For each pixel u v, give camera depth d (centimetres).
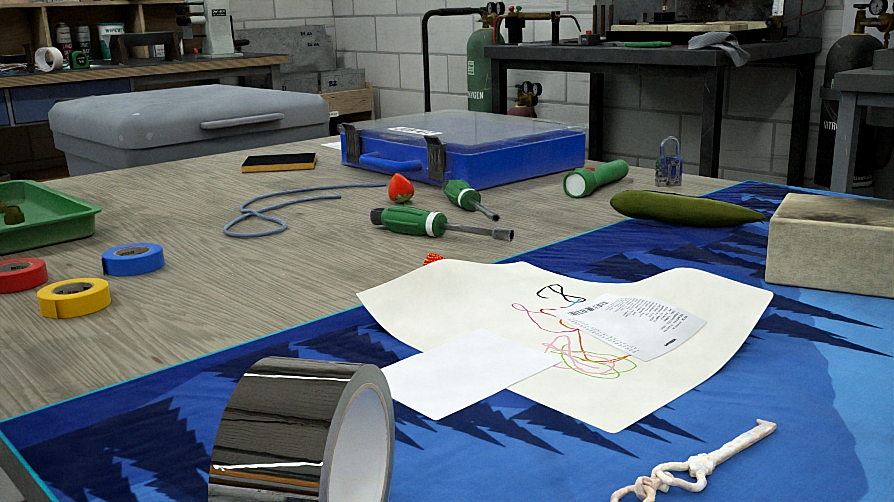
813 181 284.9
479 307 73.0
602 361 62.1
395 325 69.2
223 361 64.6
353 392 37.7
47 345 69.5
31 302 80.0
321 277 84.4
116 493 47.4
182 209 115.3
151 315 75.5
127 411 57.0
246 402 36.7
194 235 101.8
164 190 127.9
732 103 317.5
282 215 110.0
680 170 118.2
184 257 92.9
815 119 295.3
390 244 95.1
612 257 86.9
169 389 60.1
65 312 75.3
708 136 253.5
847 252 73.2
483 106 371.2
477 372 60.8
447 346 65.5
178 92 188.4
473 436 52.2
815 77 292.0
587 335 67.0
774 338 65.3
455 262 76.8
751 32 268.6
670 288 68.3
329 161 146.9
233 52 385.3
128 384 61.2
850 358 61.3
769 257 76.6
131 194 125.9
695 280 67.6
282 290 80.9
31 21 379.4
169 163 150.4
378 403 41.9
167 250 95.8
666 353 62.7
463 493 46.2
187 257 92.8
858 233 72.3
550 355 63.3
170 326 72.7
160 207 116.9
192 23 374.0
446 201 114.6
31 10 376.0
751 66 308.7
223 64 372.5
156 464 50.2
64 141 182.6
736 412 54.0
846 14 278.4
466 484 47.0
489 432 52.6
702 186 118.2
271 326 71.9
